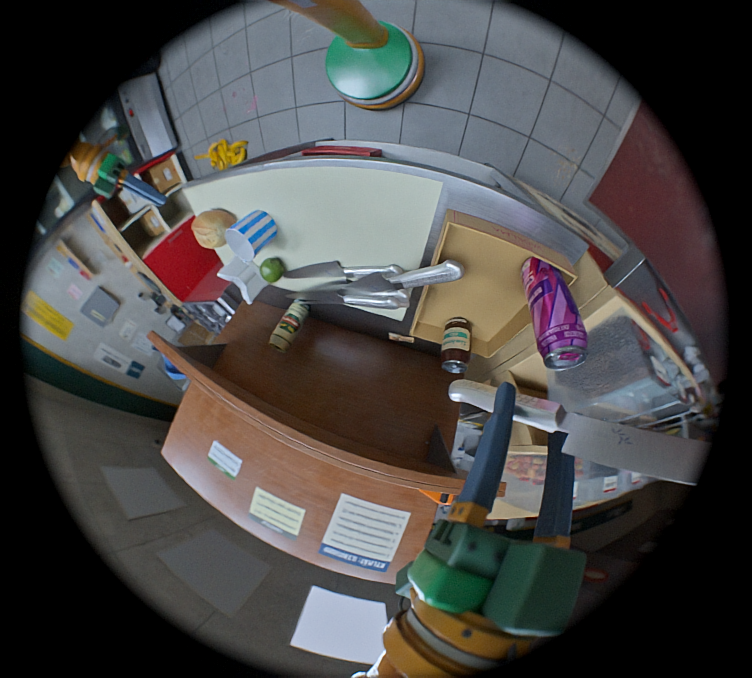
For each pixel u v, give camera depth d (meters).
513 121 0.369
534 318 0.182
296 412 0.464
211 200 0.278
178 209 1.117
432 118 0.494
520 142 0.432
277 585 0.456
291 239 0.345
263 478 0.359
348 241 0.317
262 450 0.398
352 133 0.636
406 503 0.357
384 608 0.449
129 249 0.608
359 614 0.377
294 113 0.547
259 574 0.482
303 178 0.225
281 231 0.331
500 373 0.451
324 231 0.310
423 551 0.057
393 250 0.306
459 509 0.064
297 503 0.338
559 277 0.166
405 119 0.529
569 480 0.058
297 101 0.486
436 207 0.220
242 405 0.245
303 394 0.492
